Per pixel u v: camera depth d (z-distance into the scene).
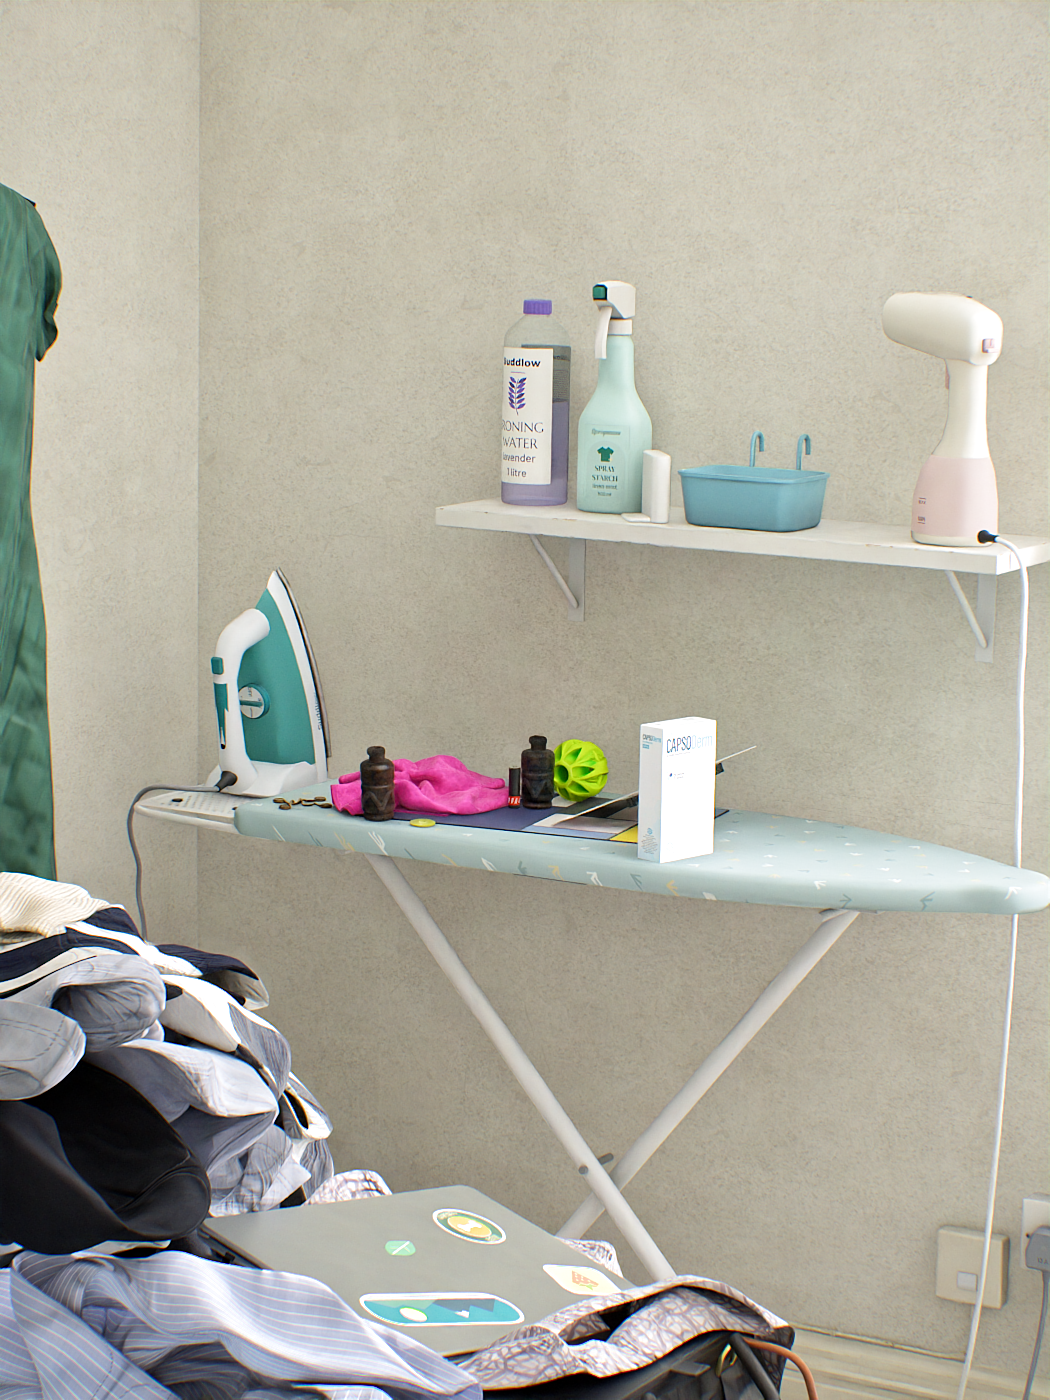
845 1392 4.257
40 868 4.224
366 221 4.409
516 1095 4.468
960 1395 4.089
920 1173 4.190
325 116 4.419
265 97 4.461
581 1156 4.158
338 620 4.510
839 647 4.153
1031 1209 4.085
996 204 3.978
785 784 4.213
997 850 4.084
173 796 4.340
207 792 4.369
